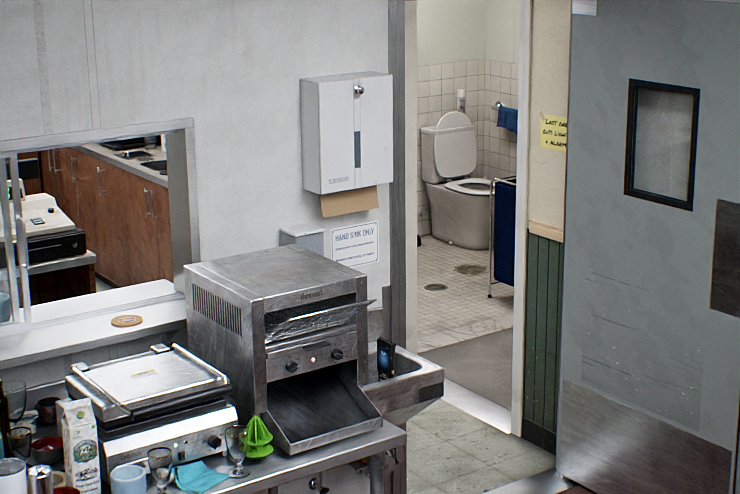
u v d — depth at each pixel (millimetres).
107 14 3470
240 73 3761
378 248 4220
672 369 4515
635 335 4638
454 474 5175
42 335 3546
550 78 4982
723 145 4152
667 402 4563
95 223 7526
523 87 5108
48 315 3715
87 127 3509
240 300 3289
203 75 3689
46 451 3232
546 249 5177
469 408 5821
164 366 3331
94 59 3477
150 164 6997
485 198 8187
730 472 4372
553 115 5004
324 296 3377
